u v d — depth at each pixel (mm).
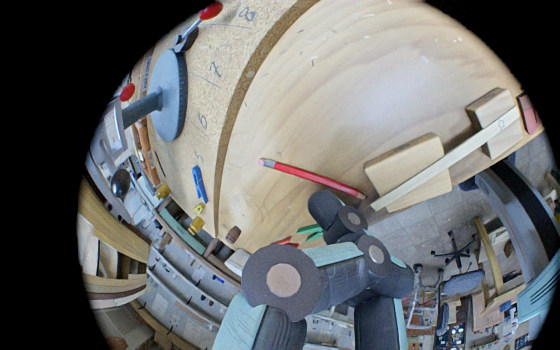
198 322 1066
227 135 102
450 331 1526
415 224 1053
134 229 98
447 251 1123
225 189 179
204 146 104
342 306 2680
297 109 81
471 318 1422
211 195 171
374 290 59
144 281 115
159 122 63
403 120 66
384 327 50
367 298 71
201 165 128
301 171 116
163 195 211
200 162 124
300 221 180
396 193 93
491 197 269
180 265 1194
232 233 242
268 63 52
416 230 1094
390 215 129
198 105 66
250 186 158
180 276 1058
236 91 62
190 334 898
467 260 1085
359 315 63
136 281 80
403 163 77
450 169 73
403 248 1323
